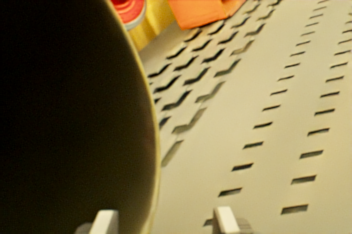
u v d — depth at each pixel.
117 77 0.265
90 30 0.258
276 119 0.393
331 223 0.263
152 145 0.262
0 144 0.281
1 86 0.276
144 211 0.247
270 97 0.434
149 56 0.709
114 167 0.263
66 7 0.252
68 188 0.265
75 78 0.269
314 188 0.295
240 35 0.638
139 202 0.251
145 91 0.265
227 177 0.342
